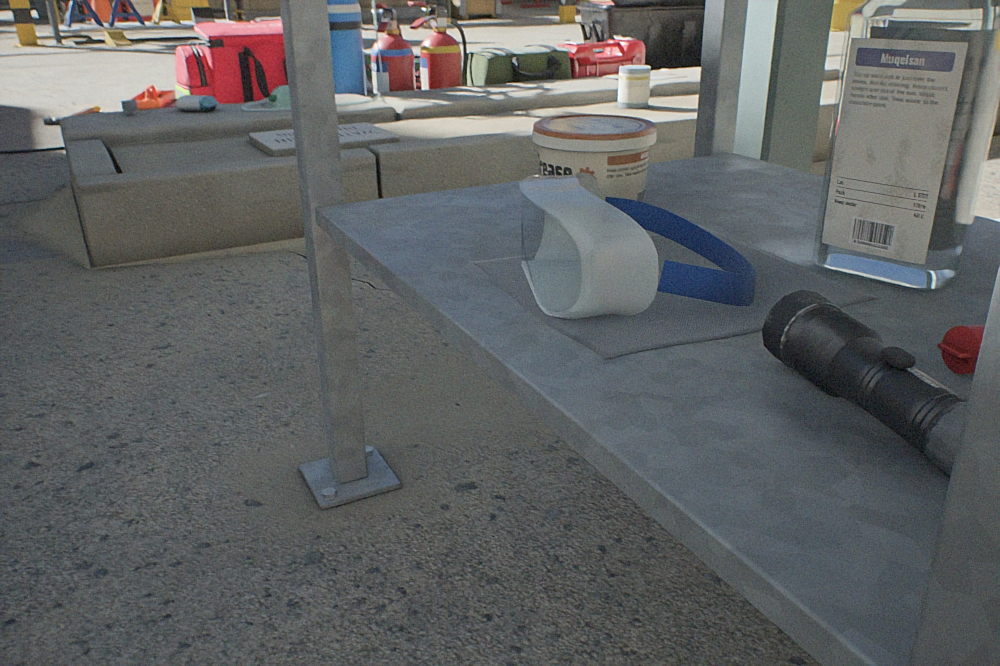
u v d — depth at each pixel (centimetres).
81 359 126.5
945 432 37.2
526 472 97.3
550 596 78.3
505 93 251.5
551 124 77.8
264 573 81.7
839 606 30.7
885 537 34.4
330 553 84.3
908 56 54.9
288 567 82.4
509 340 52.6
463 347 54.8
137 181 162.8
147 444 103.9
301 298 148.7
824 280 61.6
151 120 211.8
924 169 56.2
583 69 295.9
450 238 72.2
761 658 71.2
